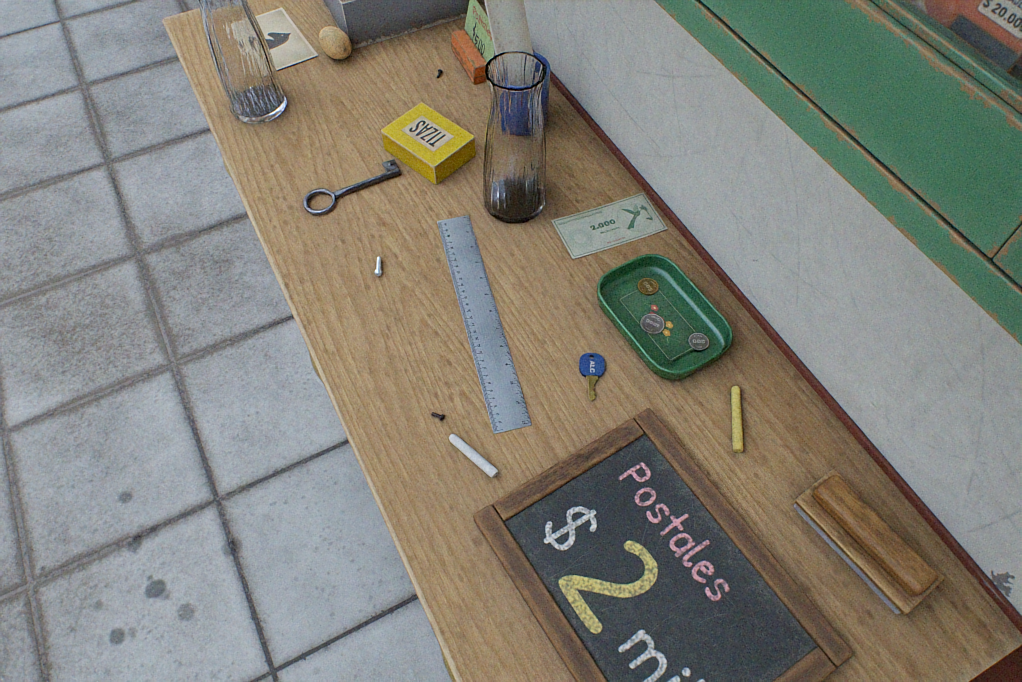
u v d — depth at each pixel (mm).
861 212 666
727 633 678
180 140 2303
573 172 1009
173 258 2048
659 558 715
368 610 1539
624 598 695
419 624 1523
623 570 709
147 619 1530
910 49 318
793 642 674
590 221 961
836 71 359
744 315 880
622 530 730
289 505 1662
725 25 419
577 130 1055
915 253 630
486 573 717
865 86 347
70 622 1528
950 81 307
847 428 799
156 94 2420
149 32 2599
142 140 2303
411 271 918
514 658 676
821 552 727
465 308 886
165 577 1577
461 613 697
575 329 870
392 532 741
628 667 663
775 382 831
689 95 828
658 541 724
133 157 2263
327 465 1714
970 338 613
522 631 688
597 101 1022
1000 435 625
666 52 834
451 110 1078
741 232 842
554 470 759
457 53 1131
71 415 1786
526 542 724
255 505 1662
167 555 1602
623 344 859
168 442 1747
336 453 1730
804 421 805
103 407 1798
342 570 1583
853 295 718
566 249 936
